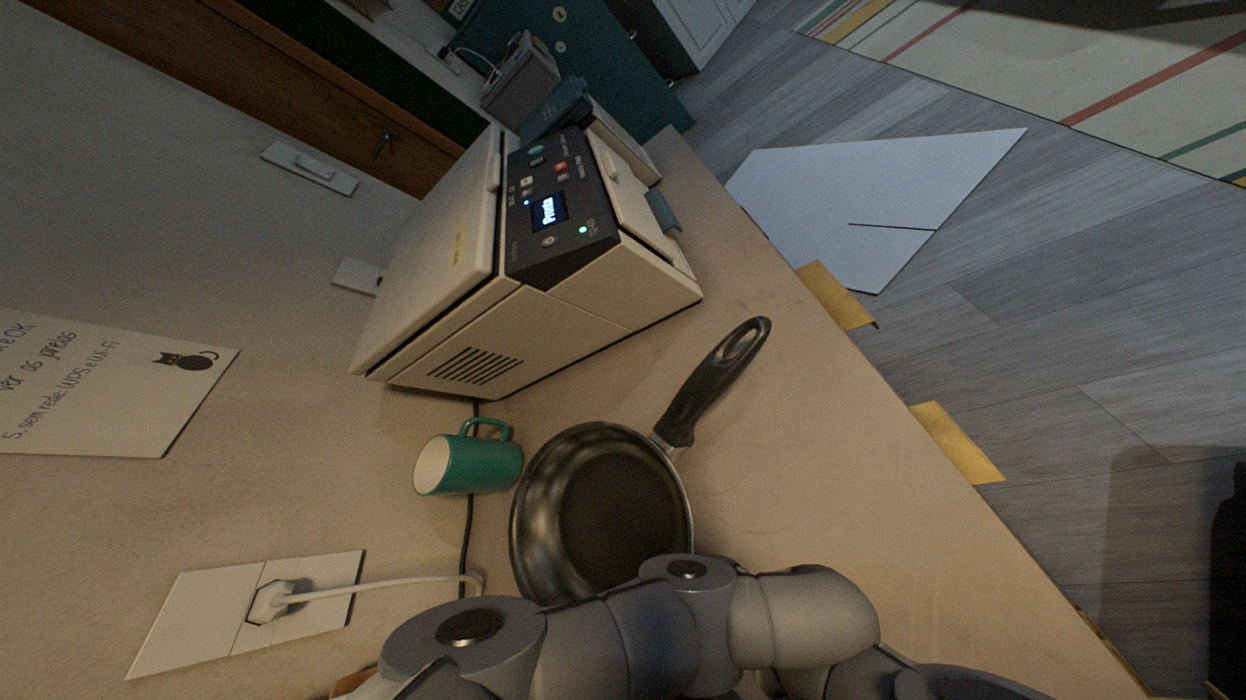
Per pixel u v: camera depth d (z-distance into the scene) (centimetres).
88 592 25.2
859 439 23.3
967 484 19.4
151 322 35.8
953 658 17.2
